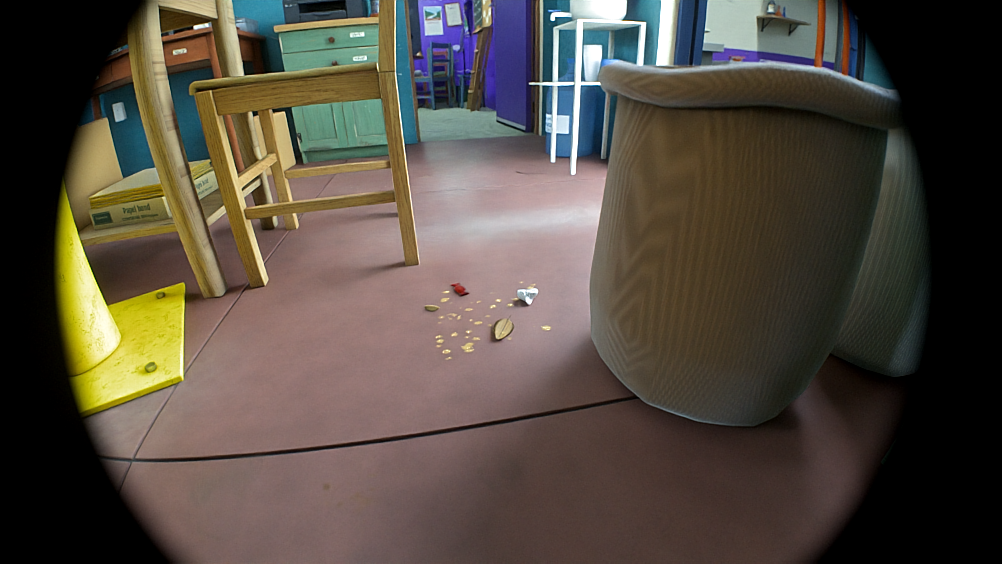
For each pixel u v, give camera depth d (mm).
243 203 783
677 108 348
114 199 756
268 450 461
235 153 1869
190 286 863
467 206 1331
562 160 1974
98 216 759
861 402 479
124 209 769
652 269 412
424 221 1207
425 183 1635
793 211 316
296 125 2050
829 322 370
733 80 284
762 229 329
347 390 559
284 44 1860
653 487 407
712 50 2644
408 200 854
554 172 1742
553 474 430
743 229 337
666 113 358
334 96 732
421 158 2139
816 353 385
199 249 758
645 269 420
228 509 384
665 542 351
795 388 410
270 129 1041
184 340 670
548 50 2519
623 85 370
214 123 686
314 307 769
